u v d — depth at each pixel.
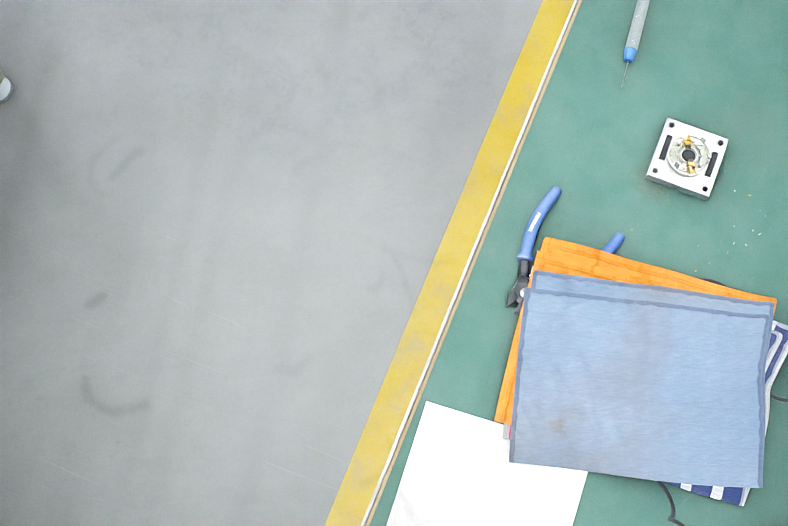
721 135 0.908
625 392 0.832
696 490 0.824
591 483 0.830
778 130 0.910
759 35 0.934
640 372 0.838
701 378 0.840
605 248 0.869
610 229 0.884
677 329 0.849
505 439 0.838
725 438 0.827
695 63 0.925
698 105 0.915
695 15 0.938
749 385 0.821
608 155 0.902
